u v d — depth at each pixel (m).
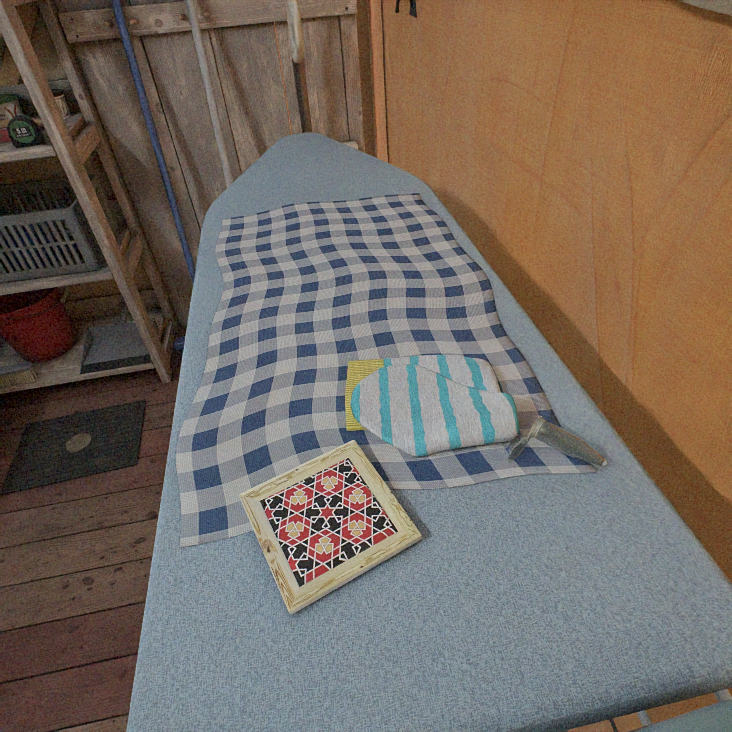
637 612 0.304
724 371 0.440
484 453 0.400
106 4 1.386
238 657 0.299
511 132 0.739
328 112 1.668
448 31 0.929
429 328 0.530
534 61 0.649
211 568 0.343
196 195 1.761
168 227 1.815
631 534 0.342
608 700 0.273
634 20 0.468
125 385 1.838
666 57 0.438
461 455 0.400
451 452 0.403
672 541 0.336
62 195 1.706
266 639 0.306
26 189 1.604
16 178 1.646
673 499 0.533
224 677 0.292
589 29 0.535
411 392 0.444
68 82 1.493
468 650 0.294
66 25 1.382
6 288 1.492
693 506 0.506
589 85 0.553
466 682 0.282
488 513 0.361
